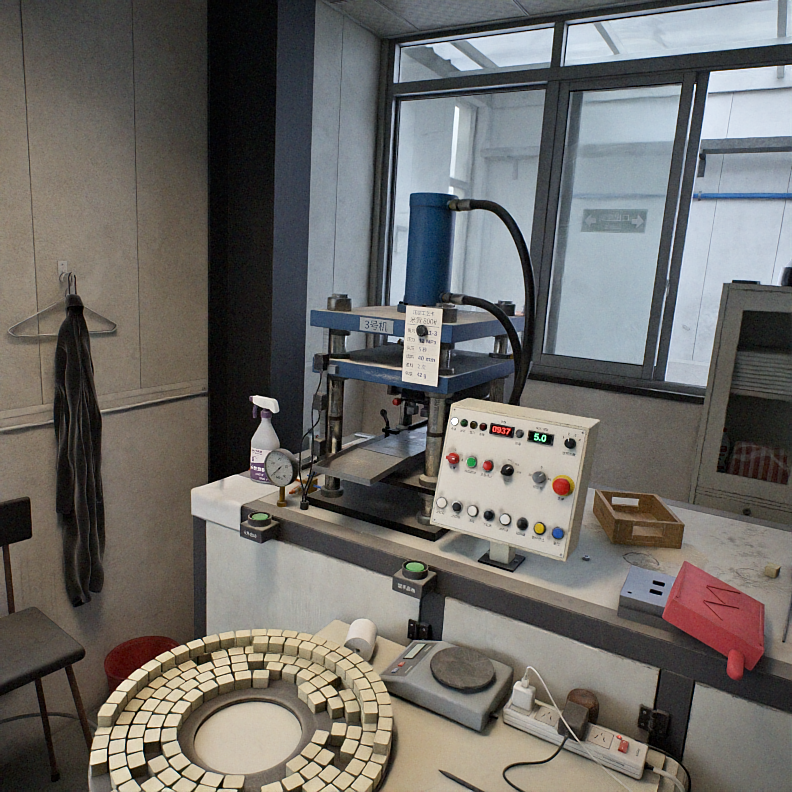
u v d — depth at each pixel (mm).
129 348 2397
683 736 1261
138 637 2543
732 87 4032
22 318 2036
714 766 1233
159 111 2353
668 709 1269
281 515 1744
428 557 1546
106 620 2496
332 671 1365
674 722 1266
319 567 1676
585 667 1338
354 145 3417
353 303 3638
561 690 1374
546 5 2934
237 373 2809
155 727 1175
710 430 2563
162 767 1084
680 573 1337
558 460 1423
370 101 3481
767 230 4075
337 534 1644
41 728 2321
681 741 1265
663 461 3056
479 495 1504
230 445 2896
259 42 2489
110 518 2440
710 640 1195
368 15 3176
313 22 2471
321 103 3132
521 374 1585
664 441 3041
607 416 3160
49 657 1713
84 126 2115
